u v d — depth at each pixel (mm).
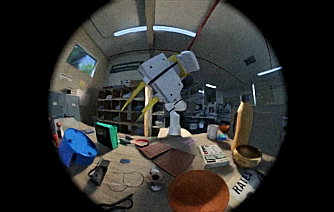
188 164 167
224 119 4149
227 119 3826
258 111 109
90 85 1071
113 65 1718
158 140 380
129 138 323
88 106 1084
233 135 258
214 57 1734
